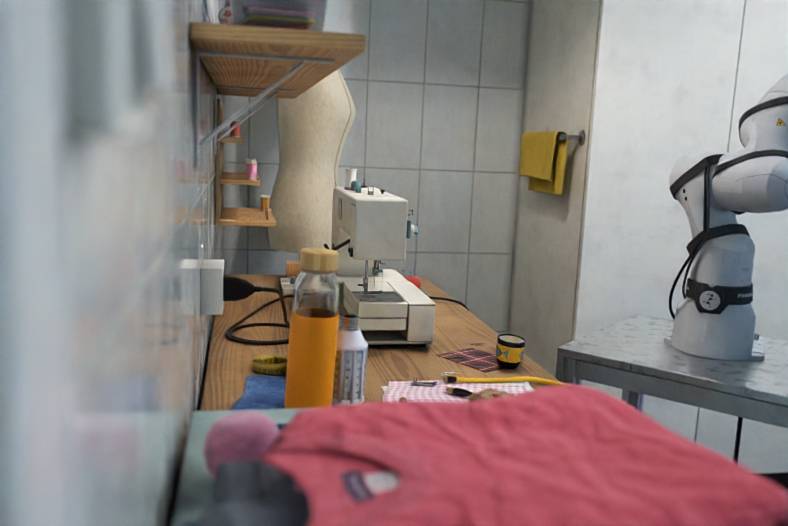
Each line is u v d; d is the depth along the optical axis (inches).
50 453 7.79
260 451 27.14
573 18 93.41
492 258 112.63
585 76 89.94
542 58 102.87
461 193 110.08
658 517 18.50
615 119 88.48
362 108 105.36
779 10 90.13
